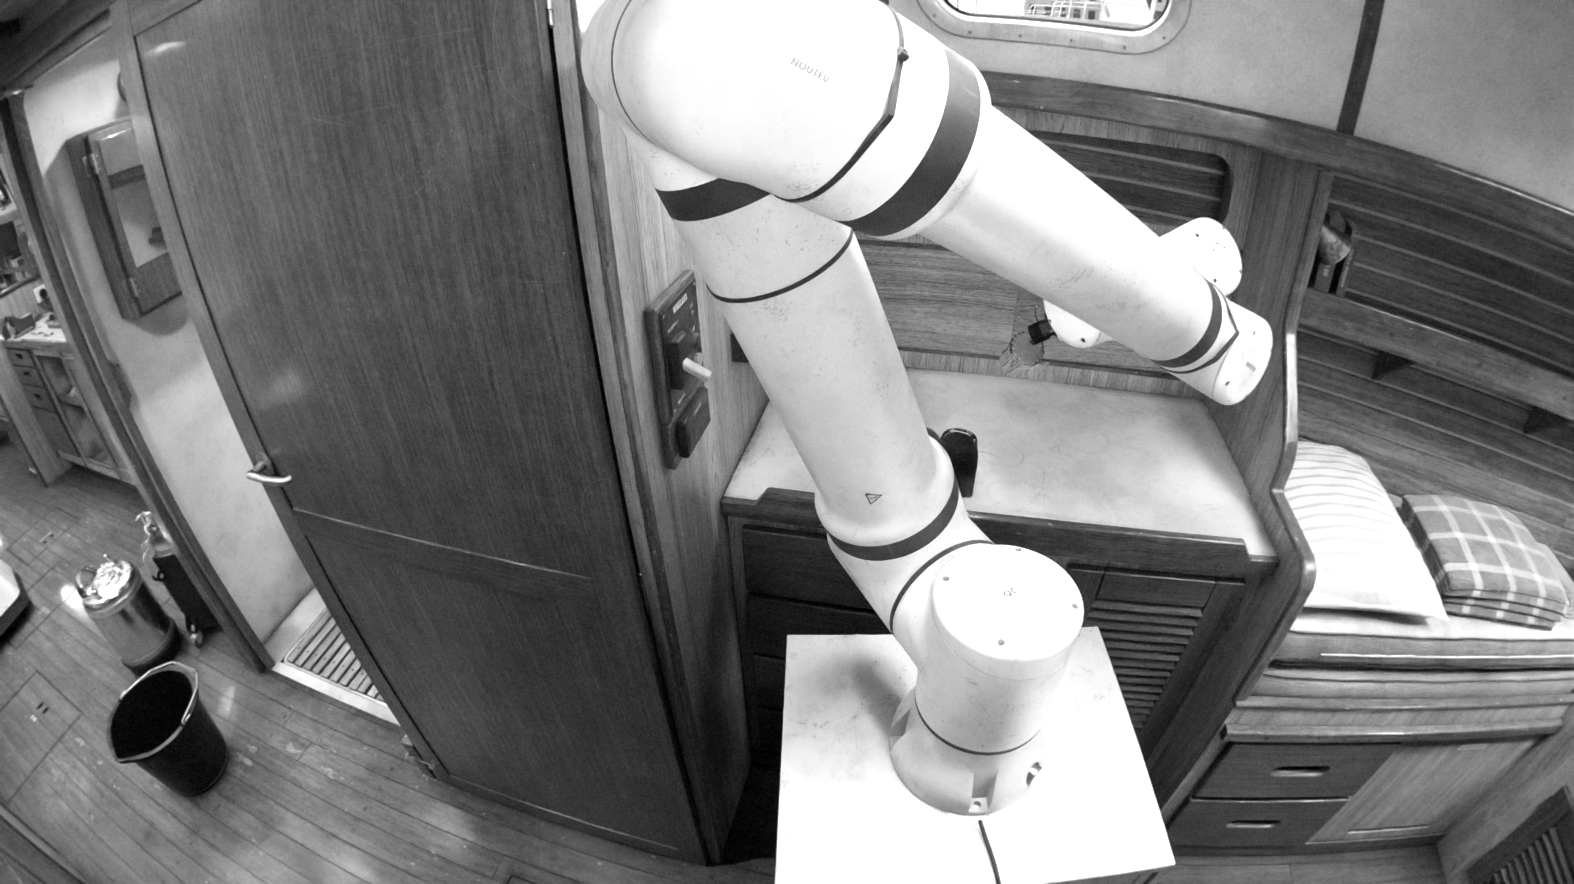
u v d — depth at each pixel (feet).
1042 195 1.350
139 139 2.284
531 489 2.780
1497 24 1.823
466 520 3.014
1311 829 3.781
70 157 3.624
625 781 4.083
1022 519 3.387
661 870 4.594
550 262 2.161
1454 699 2.968
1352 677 3.173
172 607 6.667
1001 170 1.279
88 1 2.141
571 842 4.768
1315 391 4.332
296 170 2.204
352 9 1.810
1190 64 2.929
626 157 2.260
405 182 2.132
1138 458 3.959
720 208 1.572
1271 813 3.748
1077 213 1.417
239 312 2.705
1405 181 2.523
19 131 2.935
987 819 2.387
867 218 1.272
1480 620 2.876
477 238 2.190
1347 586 3.017
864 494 2.223
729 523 3.988
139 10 1.912
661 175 1.565
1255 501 3.513
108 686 5.536
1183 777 3.799
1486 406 3.491
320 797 4.886
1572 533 3.206
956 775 2.359
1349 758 3.297
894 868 2.253
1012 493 3.746
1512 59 1.857
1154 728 4.056
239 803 4.697
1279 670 3.310
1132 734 2.625
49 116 3.349
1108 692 2.826
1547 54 1.710
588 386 2.397
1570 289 2.791
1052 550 3.419
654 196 2.531
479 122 1.955
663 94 1.040
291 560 6.726
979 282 4.533
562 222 2.072
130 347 4.571
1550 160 1.954
